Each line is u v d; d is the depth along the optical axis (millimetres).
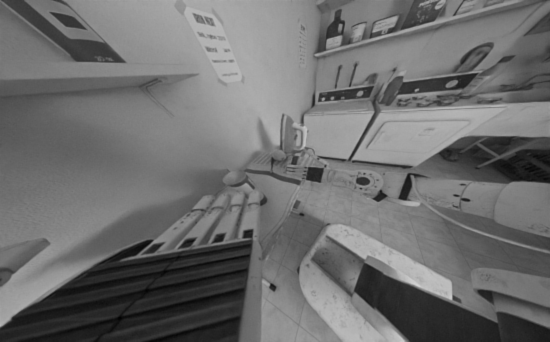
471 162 1306
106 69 161
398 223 924
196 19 322
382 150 1257
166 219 402
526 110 776
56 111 200
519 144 1154
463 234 809
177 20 293
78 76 146
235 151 596
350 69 1263
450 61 993
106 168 263
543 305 95
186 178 422
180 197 422
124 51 240
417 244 803
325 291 487
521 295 104
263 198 363
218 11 362
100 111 236
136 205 324
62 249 243
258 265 52
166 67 210
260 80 607
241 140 611
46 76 131
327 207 1128
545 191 127
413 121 922
